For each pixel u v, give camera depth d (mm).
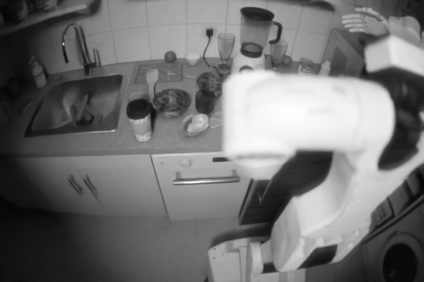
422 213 879
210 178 1144
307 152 990
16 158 901
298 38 1223
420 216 913
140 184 1160
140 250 1467
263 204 1337
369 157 286
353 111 247
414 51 234
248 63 1041
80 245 1421
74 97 1222
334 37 1109
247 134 281
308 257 540
